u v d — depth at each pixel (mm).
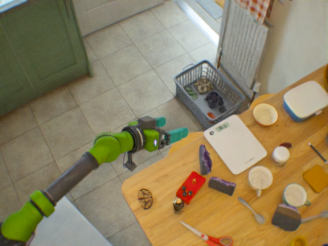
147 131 834
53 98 2551
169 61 2746
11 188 2176
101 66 2714
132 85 2619
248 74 2328
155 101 2545
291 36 1861
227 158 1292
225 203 1220
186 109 2512
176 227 1174
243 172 1283
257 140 1333
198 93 2580
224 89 2610
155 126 869
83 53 2410
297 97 1385
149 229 1169
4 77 2154
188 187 1216
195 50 2811
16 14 1852
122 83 2628
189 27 2951
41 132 2399
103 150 764
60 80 2565
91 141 2368
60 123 2439
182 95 2569
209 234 1162
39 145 2345
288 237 1156
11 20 1861
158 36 2889
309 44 1764
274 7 1866
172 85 2623
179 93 2485
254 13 1917
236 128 1360
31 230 658
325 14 1563
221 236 1159
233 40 2286
